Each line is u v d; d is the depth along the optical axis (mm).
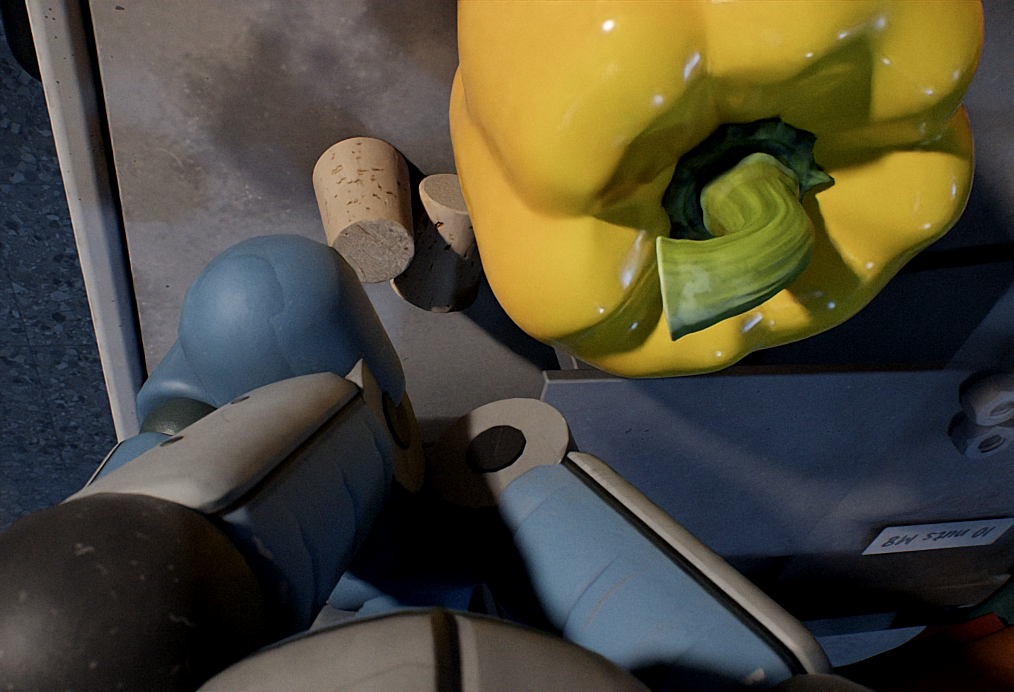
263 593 64
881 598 303
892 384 206
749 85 111
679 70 108
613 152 115
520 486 106
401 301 242
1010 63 218
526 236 131
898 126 118
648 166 121
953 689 260
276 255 103
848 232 135
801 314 143
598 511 99
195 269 221
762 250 109
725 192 125
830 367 200
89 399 1384
